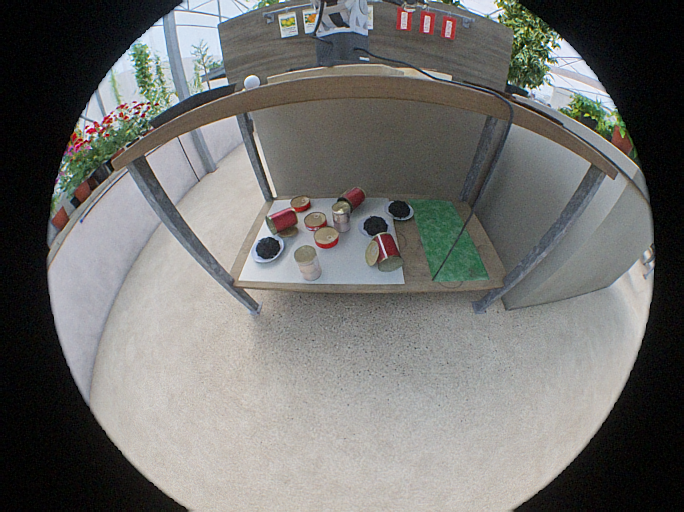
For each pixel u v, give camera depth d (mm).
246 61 442
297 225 821
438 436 465
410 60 463
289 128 813
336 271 660
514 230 712
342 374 645
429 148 875
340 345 718
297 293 874
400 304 823
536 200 556
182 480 232
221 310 812
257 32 352
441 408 534
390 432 498
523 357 597
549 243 384
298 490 340
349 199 796
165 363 603
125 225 919
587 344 518
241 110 179
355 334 746
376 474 392
